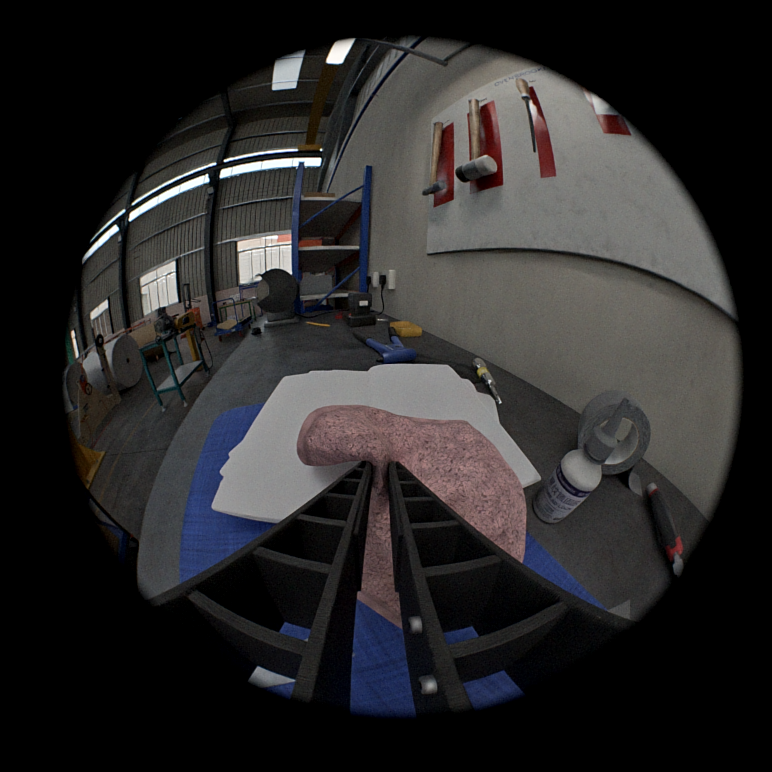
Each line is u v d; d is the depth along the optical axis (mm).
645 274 110
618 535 68
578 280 223
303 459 101
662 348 112
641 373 152
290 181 4850
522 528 71
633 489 101
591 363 236
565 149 103
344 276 1754
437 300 592
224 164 2379
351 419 103
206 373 2005
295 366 363
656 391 128
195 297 5070
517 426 229
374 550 83
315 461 98
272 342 507
